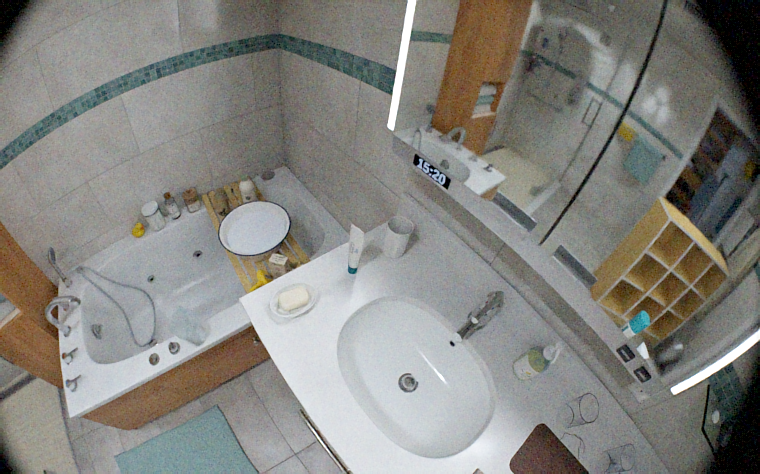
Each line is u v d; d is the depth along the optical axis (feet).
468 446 1.616
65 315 2.654
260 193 4.499
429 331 2.539
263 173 4.835
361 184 3.386
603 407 1.541
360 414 1.739
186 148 3.669
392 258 2.631
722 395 0.556
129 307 4.052
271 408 4.011
